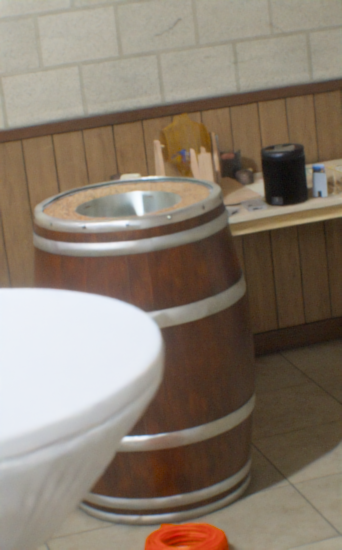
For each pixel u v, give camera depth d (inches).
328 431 185.43
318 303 218.39
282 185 185.90
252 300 215.03
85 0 196.71
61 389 86.72
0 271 202.47
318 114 210.75
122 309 101.38
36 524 88.70
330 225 215.76
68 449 82.88
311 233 215.15
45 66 197.46
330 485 169.21
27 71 196.93
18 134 197.93
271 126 209.07
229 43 204.45
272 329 217.18
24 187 200.47
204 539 155.29
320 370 208.03
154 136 204.21
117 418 85.80
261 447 182.84
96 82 200.08
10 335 98.45
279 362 213.38
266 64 206.84
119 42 199.72
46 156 200.30
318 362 211.45
